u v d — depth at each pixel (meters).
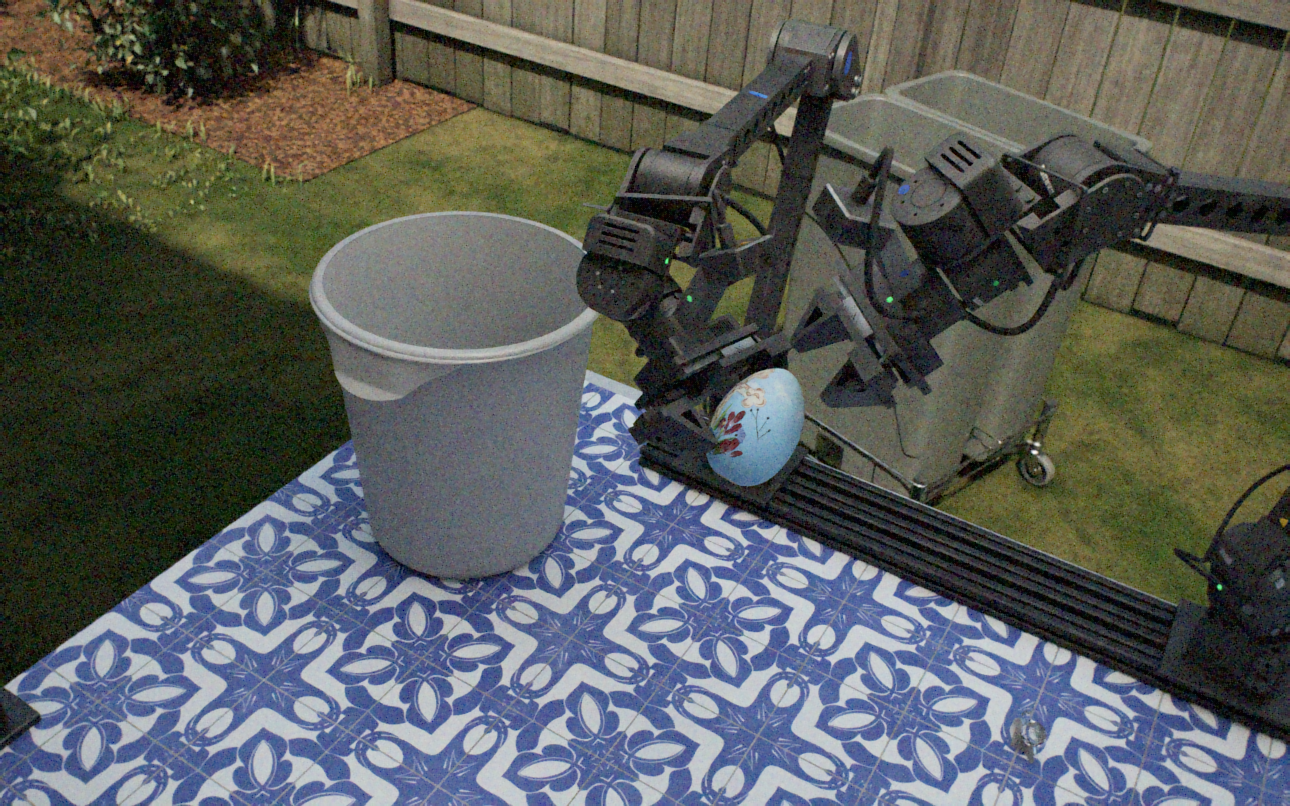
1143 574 2.572
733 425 0.889
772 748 1.202
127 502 2.570
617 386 1.733
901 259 0.816
